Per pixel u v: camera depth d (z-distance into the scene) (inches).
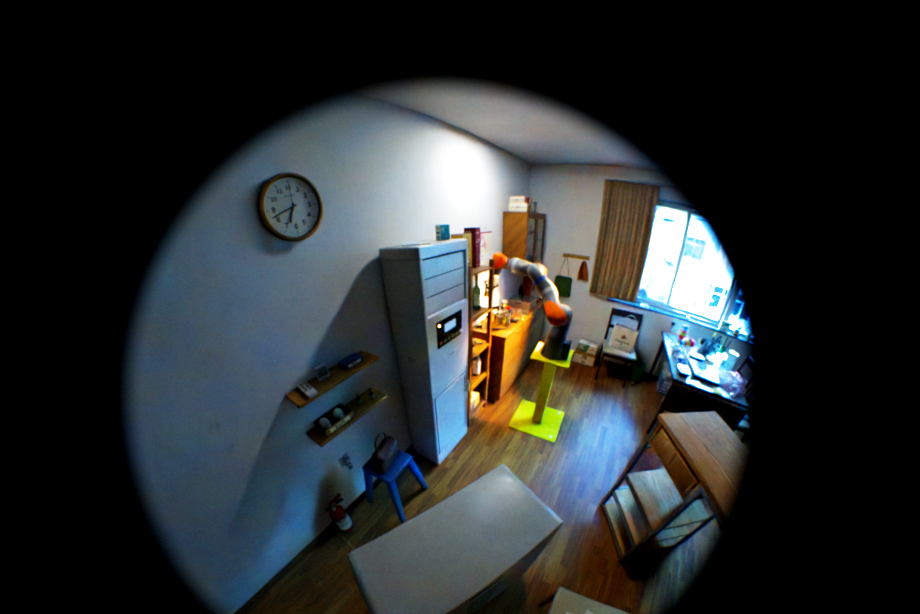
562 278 121.24
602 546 58.90
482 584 29.58
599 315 120.84
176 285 25.13
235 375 36.99
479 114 45.43
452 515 38.27
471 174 67.67
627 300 104.48
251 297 35.17
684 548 51.82
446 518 37.92
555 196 101.22
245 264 32.40
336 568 60.20
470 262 70.38
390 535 36.08
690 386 67.72
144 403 25.39
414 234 59.32
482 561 32.13
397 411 78.60
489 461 87.30
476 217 78.16
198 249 25.82
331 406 56.83
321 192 37.16
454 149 57.67
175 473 31.20
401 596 28.87
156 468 28.27
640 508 49.68
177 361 28.44
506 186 86.99
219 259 28.88
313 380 49.49
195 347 30.23
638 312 107.10
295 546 58.90
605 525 63.62
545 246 118.68
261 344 39.29
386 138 41.38
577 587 51.66
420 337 58.52
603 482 75.27
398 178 48.55
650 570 50.22
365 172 41.87
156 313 24.00
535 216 93.00
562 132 52.21
